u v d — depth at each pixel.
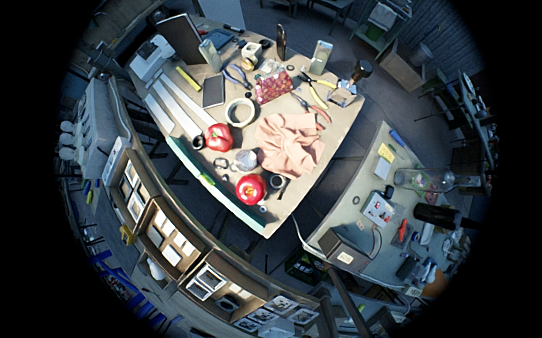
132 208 0.242
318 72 0.378
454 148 1.074
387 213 0.310
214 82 0.387
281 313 0.175
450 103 0.988
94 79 0.264
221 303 0.181
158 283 0.172
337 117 0.369
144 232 0.227
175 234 0.235
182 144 0.347
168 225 0.231
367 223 0.332
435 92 1.251
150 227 0.234
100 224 0.214
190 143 0.357
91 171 0.189
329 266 0.300
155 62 0.395
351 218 0.338
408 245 0.297
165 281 0.194
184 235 0.212
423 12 0.613
